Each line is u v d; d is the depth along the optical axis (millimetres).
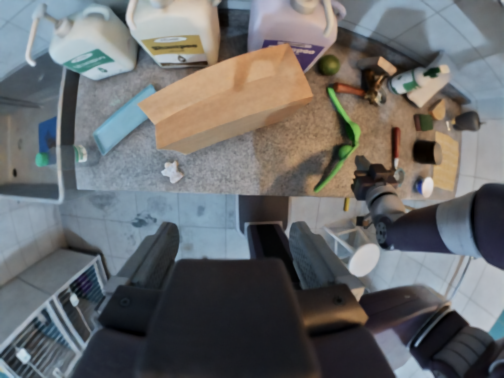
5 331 313
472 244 86
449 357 105
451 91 448
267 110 301
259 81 296
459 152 561
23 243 893
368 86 461
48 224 1234
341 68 476
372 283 1260
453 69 303
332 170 533
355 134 468
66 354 748
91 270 1352
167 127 310
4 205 716
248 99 298
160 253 101
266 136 515
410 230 186
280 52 277
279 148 524
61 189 498
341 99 499
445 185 585
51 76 483
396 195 301
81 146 414
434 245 142
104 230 1470
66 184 525
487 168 410
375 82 429
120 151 497
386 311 189
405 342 188
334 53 464
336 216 1555
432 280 697
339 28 384
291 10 237
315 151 531
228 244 1552
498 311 228
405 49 377
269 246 926
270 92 294
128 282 71
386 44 395
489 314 271
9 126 669
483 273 379
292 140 521
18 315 467
